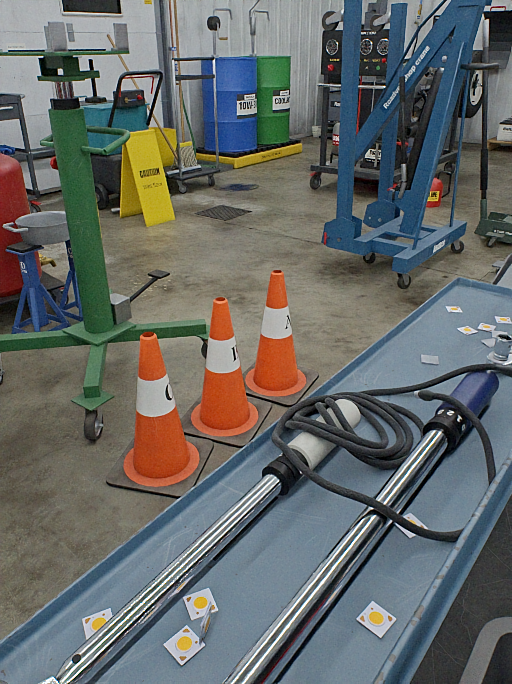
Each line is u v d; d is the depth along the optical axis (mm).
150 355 1528
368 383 656
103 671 358
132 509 1571
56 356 2347
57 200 4704
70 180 1832
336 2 7453
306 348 2388
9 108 3722
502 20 6311
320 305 2776
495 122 6898
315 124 7871
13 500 1606
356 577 419
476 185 5043
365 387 649
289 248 3550
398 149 4536
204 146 6097
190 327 2185
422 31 7033
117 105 4064
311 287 2981
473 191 4844
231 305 2786
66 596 395
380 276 3111
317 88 7651
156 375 1552
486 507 312
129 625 365
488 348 728
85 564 1406
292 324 2592
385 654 366
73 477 1689
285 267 3250
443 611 284
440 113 2802
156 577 395
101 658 349
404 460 496
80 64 4768
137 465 1677
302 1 6906
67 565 1404
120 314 2160
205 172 4935
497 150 6636
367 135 3091
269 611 394
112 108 3987
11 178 2407
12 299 2540
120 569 427
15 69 4355
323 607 376
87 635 378
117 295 2195
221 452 1786
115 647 356
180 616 392
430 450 504
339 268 3227
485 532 329
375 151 4550
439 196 4376
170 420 1618
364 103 4793
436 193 4346
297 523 466
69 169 1815
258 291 2940
